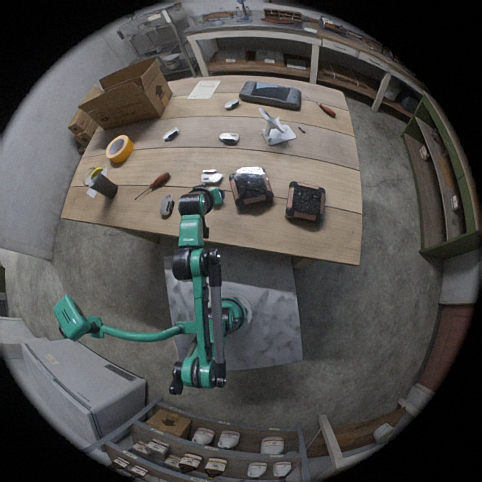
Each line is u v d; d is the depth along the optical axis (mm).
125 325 1542
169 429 973
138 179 708
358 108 1556
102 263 1670
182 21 1139
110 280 1629
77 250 1754
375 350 1197
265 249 598
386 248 1324
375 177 1424
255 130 670
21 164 1056
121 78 618
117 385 1129
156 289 1550
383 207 1376
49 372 766
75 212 747
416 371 1011
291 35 933
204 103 732
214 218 636
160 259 1584
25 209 1300
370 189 1418
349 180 591
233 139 651
